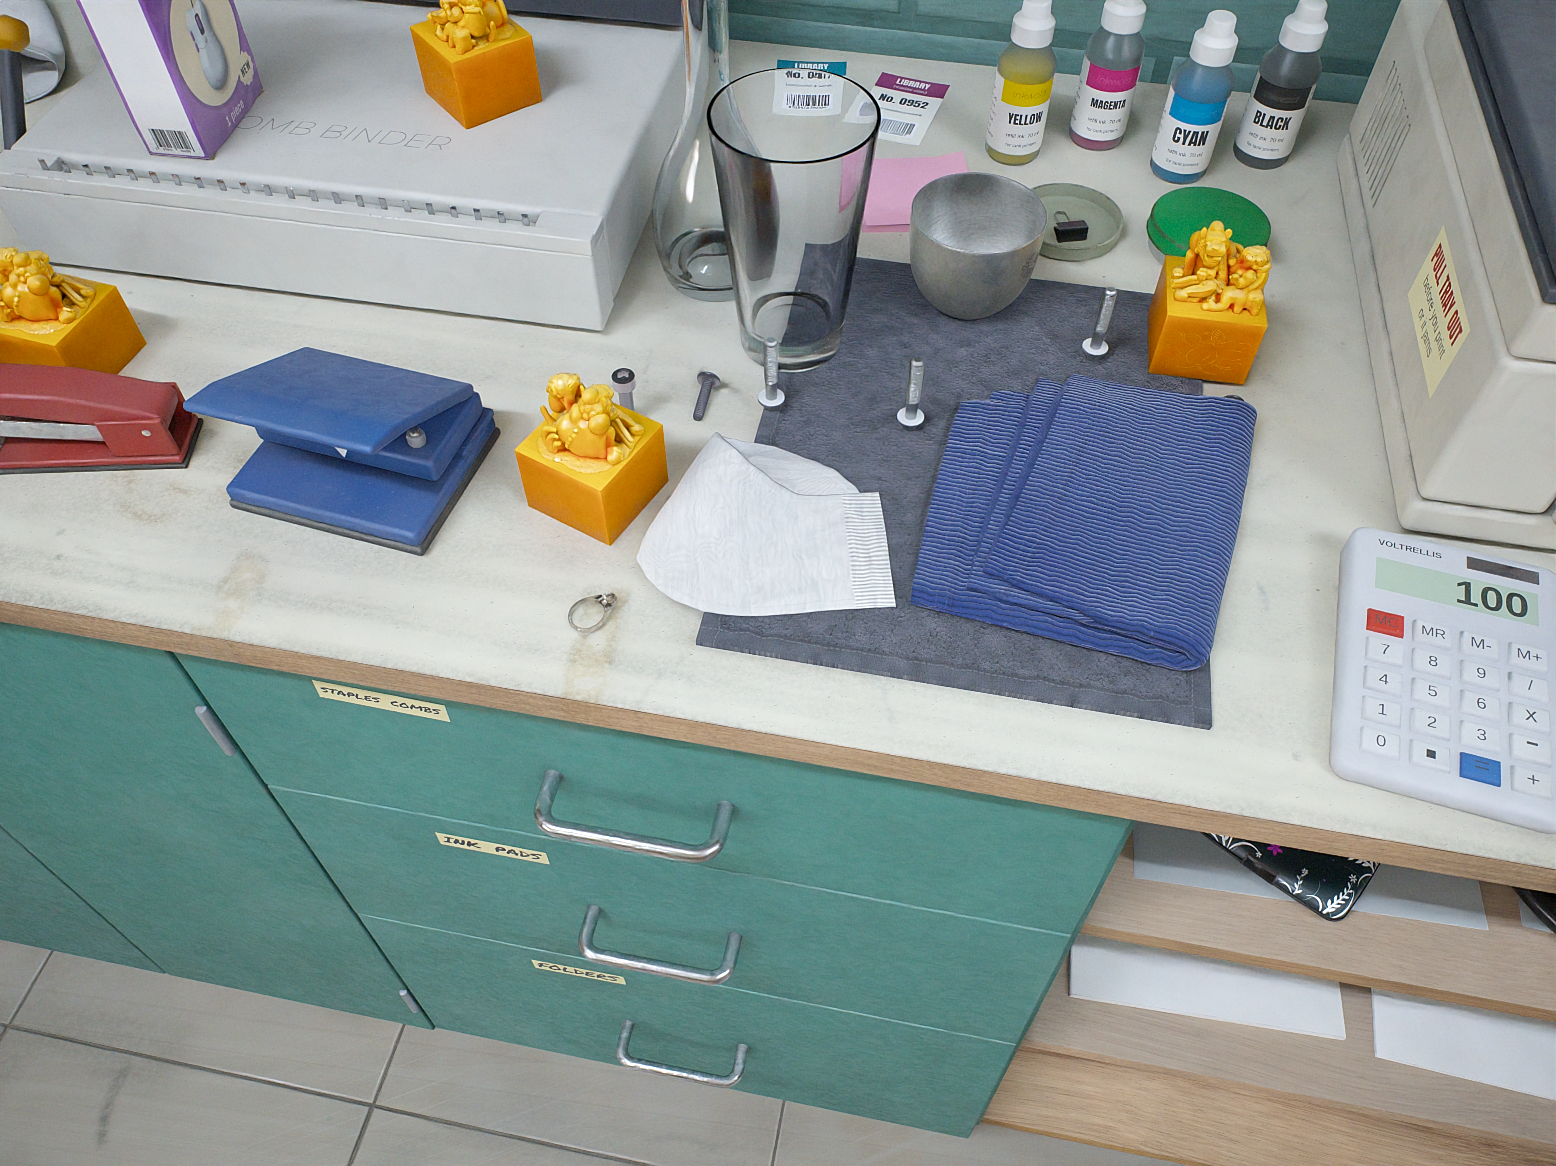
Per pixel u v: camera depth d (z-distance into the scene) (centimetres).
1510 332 53.5
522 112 76.1
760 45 94.8
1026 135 82.6
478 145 73.8
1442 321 61.1
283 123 75.2
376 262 71.7
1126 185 83.3
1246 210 77.5
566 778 68.0
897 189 81.7
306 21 83.1
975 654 58.5
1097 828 60.6
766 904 76.5
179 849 90.2
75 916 110.1
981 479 64.7
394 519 62.2
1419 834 53.1
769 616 59.9
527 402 69.9
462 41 71.4
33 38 93.7
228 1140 117.7
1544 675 56.4
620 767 65.6
